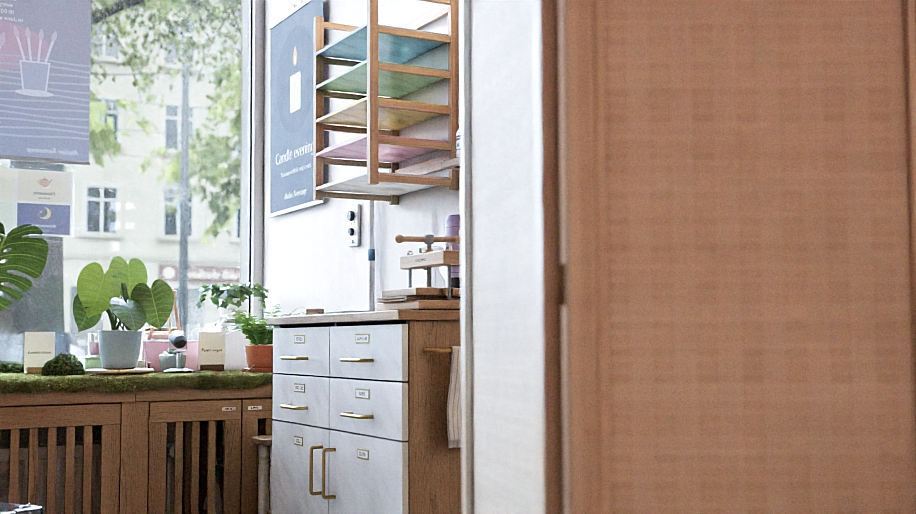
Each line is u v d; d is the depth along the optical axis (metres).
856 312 1.288
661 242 1.295
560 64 2.975
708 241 1.294
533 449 1.364
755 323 1.288
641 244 1.295
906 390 1.281
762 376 1.284
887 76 1.306
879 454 1.277
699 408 1.282
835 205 1.296
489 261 1.588
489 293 1.586
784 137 1.302
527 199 1.400
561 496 1.294
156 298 3.995
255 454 3.943
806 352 1.285
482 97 1.639
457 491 2.804
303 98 4.509
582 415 1.274
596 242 1.291
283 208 4.677
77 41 4.627
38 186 4.529
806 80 1.306
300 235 4.559
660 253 1.294
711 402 1.282
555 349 1.304
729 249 1.294
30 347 4.132
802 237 1.294
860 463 1.276
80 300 3.878
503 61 1.523
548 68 1.325
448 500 2.791
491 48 1.589
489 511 1.574
